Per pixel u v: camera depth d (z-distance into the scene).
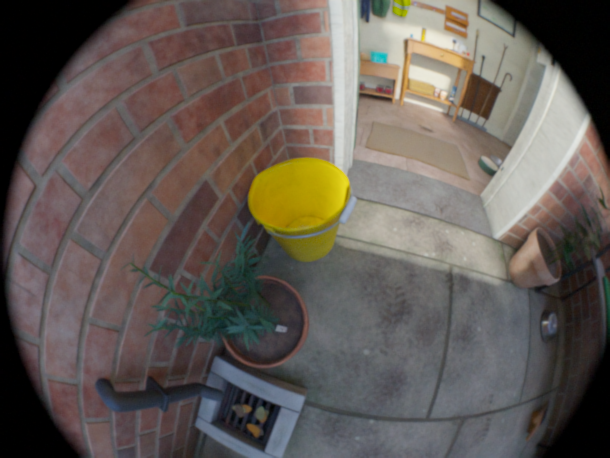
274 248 0.685
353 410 0.405
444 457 0.233
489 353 0.398
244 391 0.420
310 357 0.499
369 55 1.127
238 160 0.406
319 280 0.612
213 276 0.248
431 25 0.492
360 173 0.840
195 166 0.288
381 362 0.469
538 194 0.294
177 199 0.272
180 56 0.126
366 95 1.527
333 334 0.526
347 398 0.427
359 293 0.579
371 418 0.386
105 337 0.141
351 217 0.721
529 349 0.332
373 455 0.310
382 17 0.604
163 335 0.277
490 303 0.485
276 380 0.449
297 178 0.578
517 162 0.385
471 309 0.493
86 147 0.075
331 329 0.534
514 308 0.444
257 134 0.439
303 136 0.565
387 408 0.393
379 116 1.195
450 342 0.457
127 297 0.194
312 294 0.592
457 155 0.900
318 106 0.447
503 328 0.424
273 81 0.387
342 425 0.384
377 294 0.570
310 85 0.386
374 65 1.056
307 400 0.437
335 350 0.503
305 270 0.634
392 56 1.046
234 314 0.283
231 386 0.427
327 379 0.462
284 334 0.382
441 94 1.074
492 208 0.621
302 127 0.533
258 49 0.267
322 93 0.402
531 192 0.331
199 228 0.348
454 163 0.859
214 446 0.336
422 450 0.280
